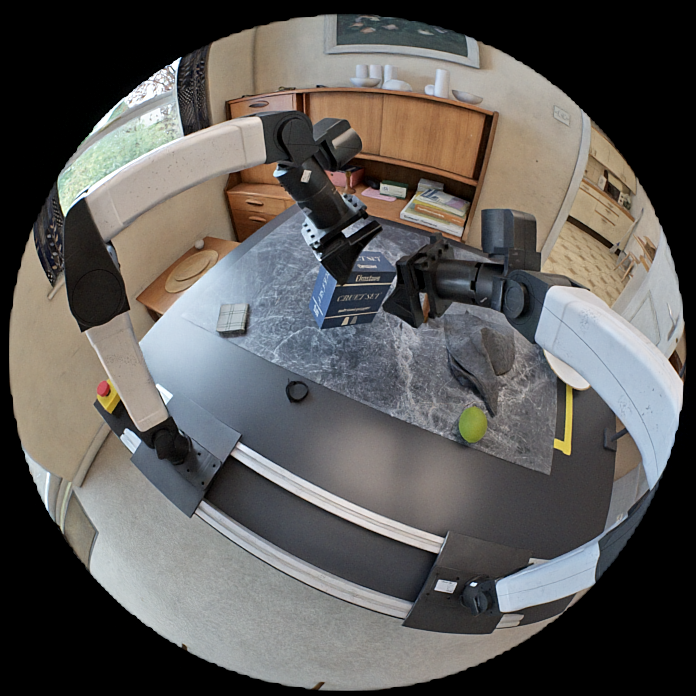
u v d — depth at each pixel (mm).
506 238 243
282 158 238
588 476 429
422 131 835
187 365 599
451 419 534
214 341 641
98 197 124
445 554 352
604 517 351
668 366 74
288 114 201
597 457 452
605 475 419
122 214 157
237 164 213
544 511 403
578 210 2795
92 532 768
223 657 494
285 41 705
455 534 372
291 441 507
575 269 2237
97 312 175
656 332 596
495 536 389
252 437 508
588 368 148
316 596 825
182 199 1160
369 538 404
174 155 162
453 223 1023
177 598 707
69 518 738
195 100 817
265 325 669
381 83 822
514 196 1060
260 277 777
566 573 116
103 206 134
